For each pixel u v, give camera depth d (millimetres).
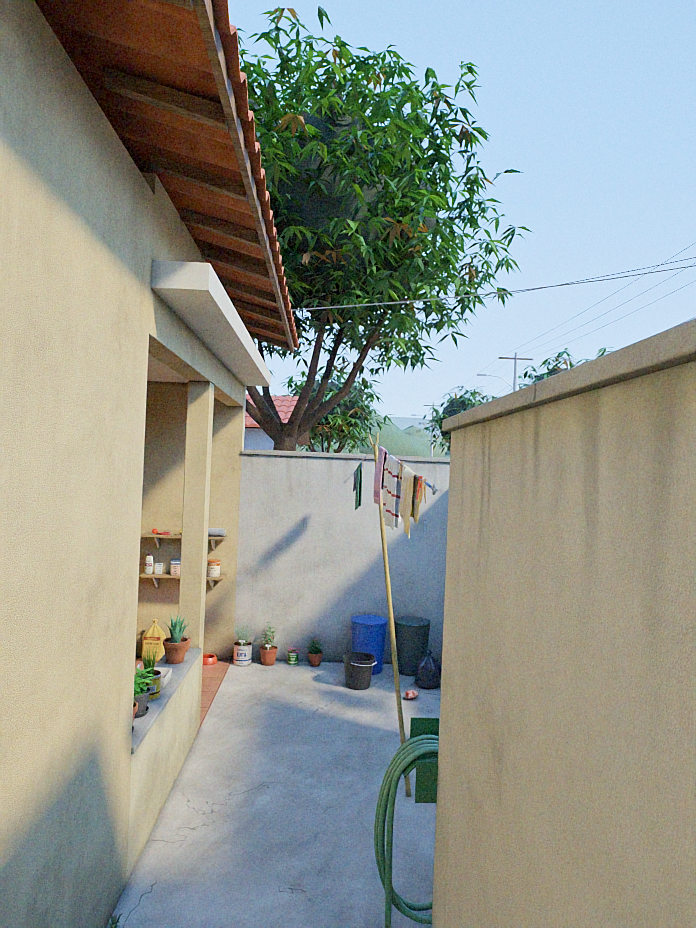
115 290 2222
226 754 3886
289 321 4998
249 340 4111
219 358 4375
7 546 1528
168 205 2887
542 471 890
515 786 952
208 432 4135
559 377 787
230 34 1772
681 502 543
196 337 3616
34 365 1630
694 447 527
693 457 528
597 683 690
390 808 1552
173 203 3094
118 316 2264
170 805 3283
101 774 2282
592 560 715
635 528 621
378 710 4699
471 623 1264
